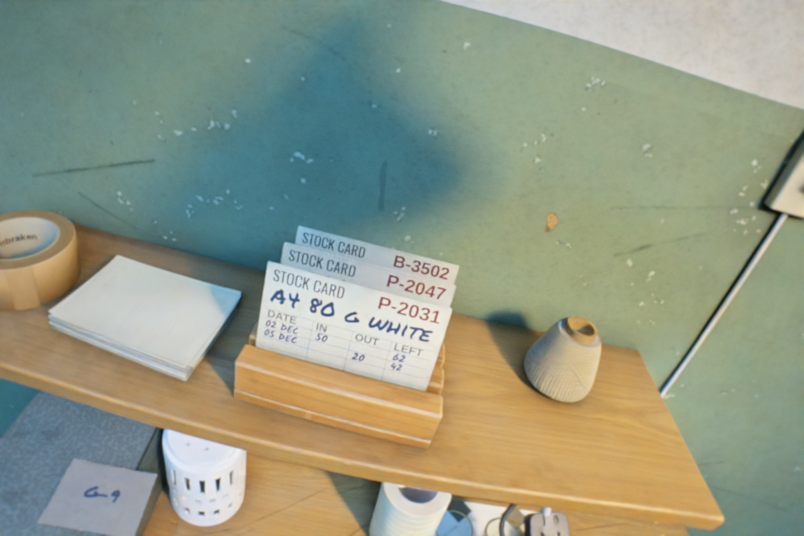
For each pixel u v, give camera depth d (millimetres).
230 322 461
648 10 376
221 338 439
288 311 377
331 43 420
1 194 536
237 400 383
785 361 542
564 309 533
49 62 449
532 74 415
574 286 517
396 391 370
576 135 437
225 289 476
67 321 388
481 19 397
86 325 391
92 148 493
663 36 384
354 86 437
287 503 627
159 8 416
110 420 534
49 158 505
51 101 470
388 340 375
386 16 404
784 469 642
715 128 417
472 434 400
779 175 430
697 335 534
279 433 364
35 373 353
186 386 382
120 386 365
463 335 516
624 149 438
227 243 535
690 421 607
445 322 365
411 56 419
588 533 661
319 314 375
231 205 510
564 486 366
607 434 424
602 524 677
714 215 459
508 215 484
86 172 509
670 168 441
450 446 385
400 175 475
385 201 490
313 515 619
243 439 354
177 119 468
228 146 478
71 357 376
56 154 501
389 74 429
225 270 530
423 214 493
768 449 624
